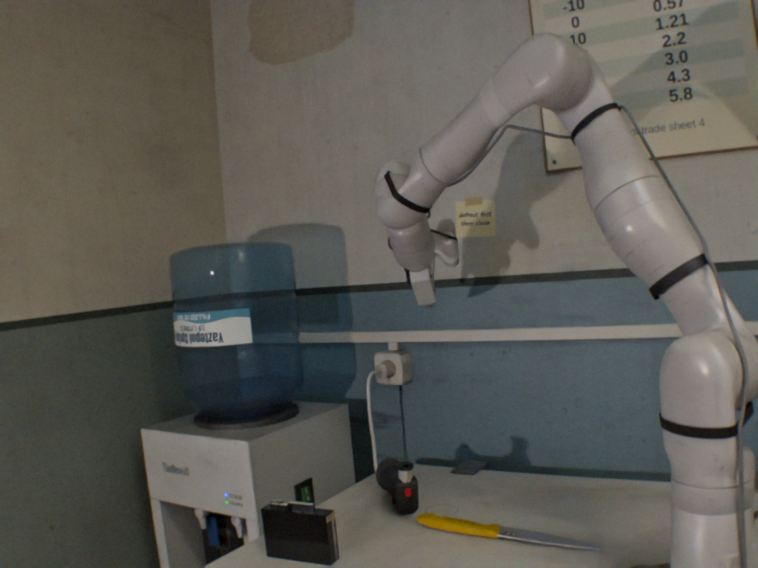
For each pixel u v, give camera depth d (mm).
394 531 1093
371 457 1644
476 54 1414
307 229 1689
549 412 1396
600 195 778
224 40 1790
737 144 1152
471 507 1167
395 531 1092
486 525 1041
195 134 1752
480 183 1437
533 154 1369
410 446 1583
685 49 1183
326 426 1472
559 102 847
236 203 1809
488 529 1027
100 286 1489
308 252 1693
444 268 1499
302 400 1743
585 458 1361
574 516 1073
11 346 1297
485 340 1444
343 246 1636
